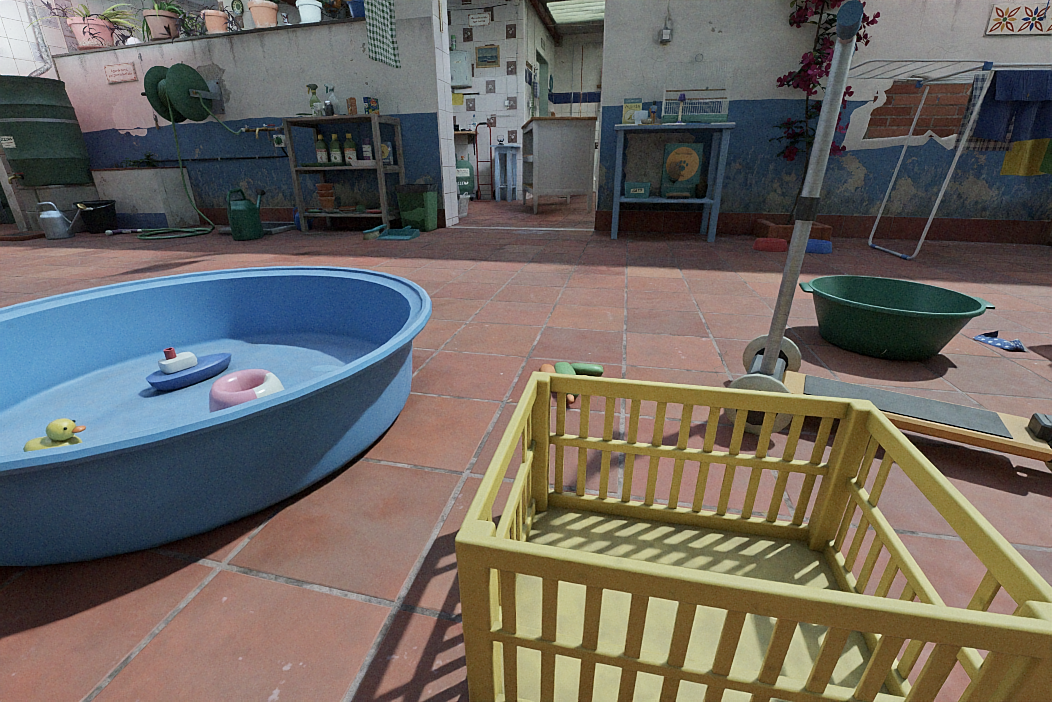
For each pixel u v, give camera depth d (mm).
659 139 3117
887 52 2660
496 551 324
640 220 3343
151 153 4053
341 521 649
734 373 1095
